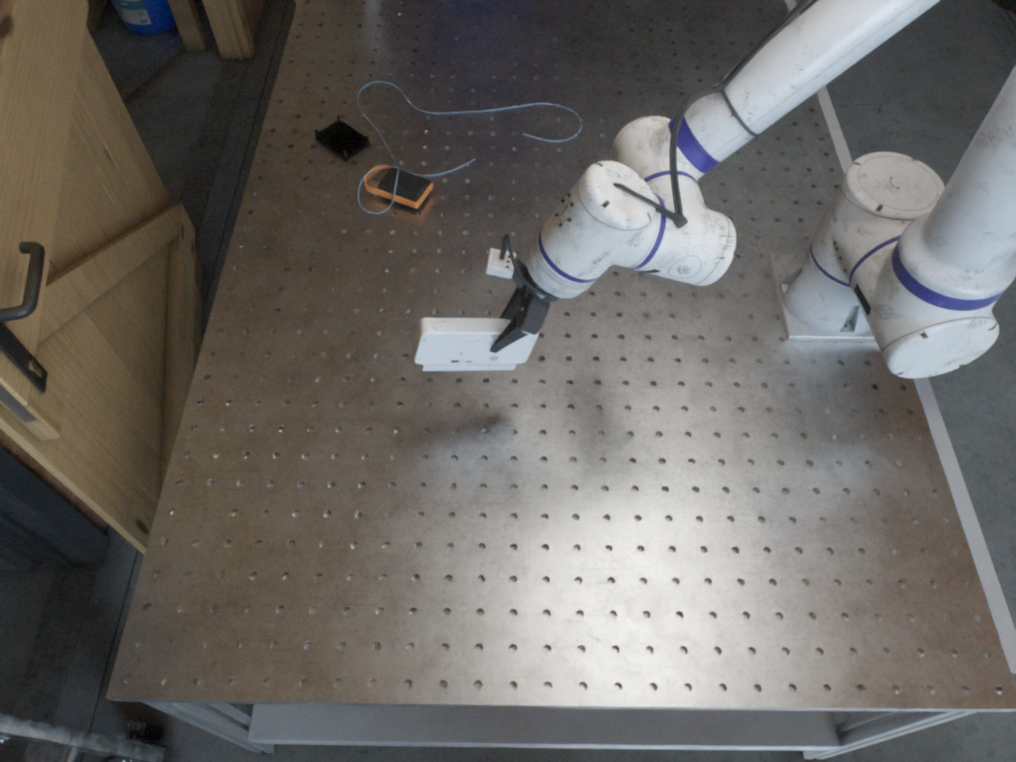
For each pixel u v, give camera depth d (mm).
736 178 1636
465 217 1564
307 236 1531
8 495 1567
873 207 1177
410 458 1263
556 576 1157
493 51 1878
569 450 1274
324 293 1452
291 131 1704
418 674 1077
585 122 1731
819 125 1735
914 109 2946
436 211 1573
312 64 1838
